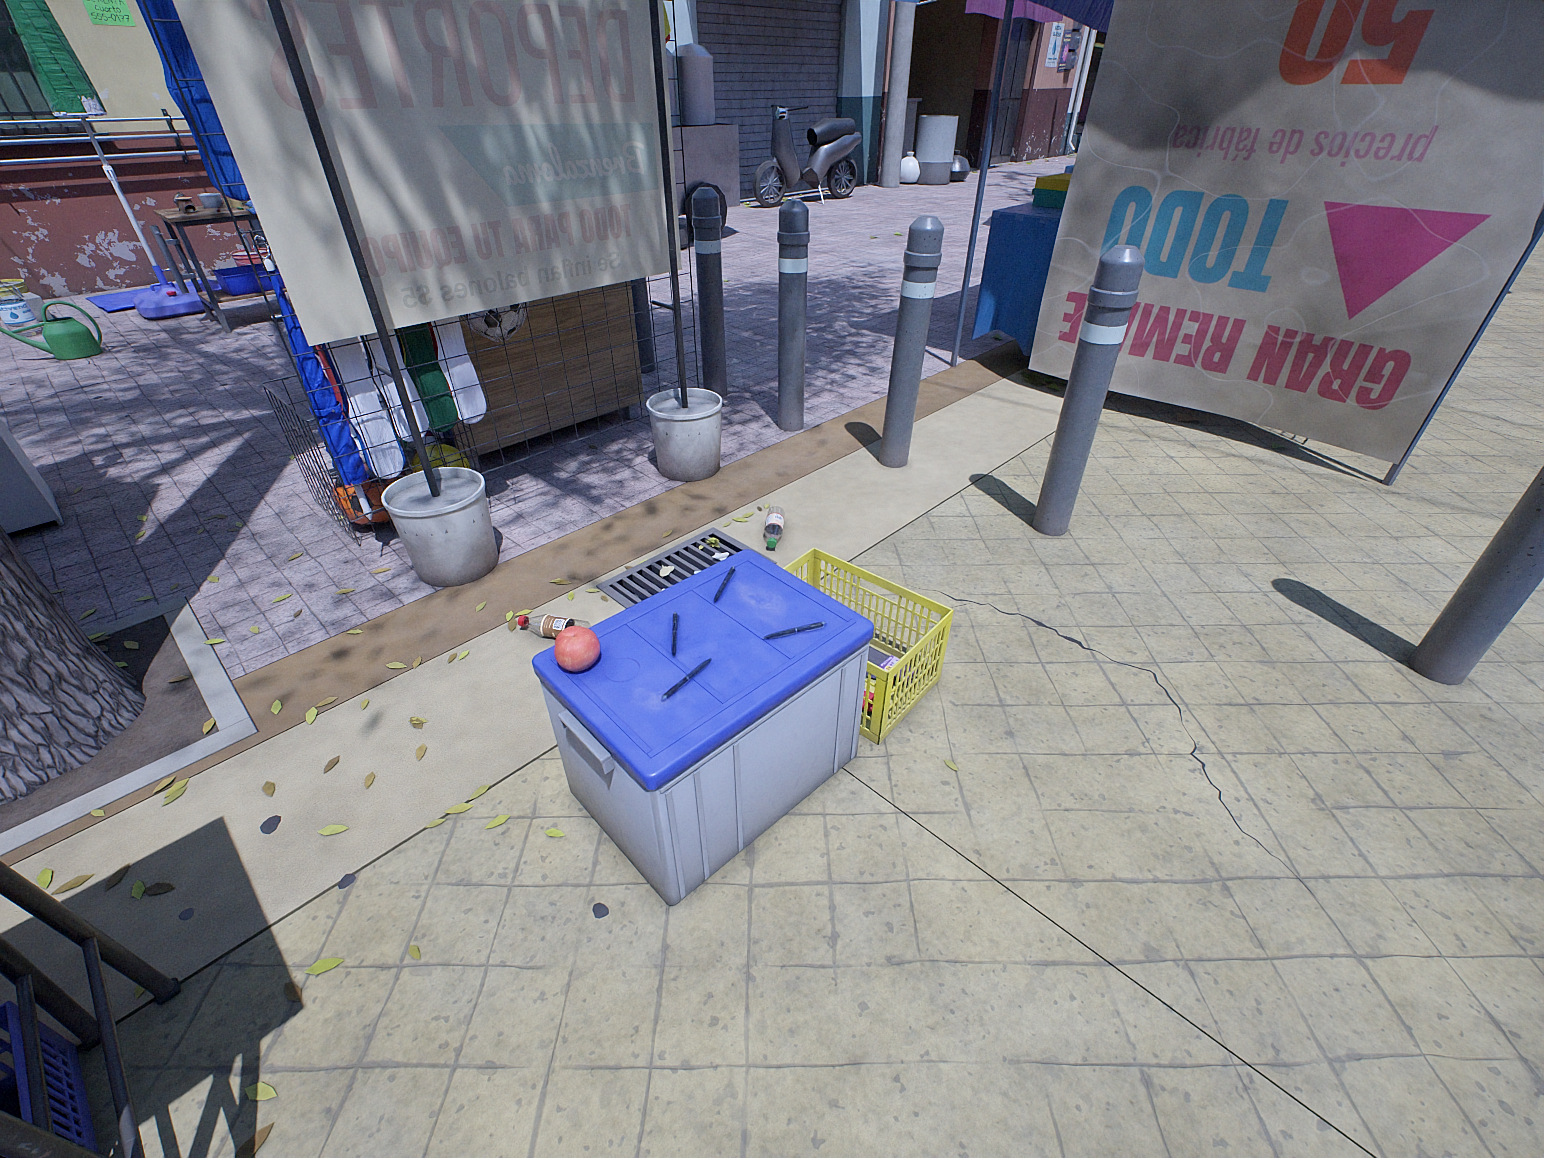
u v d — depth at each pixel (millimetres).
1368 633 2001
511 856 1431
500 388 2722
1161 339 3074
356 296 1890
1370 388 2620
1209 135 2665
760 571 1556
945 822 1495
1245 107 2545
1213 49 2543
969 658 1918
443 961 1261
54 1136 729
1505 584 1652
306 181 1713
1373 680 1845
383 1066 1127
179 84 1542
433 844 1454
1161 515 2544
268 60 1575
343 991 1220
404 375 2125
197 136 1610
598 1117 1071
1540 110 2089
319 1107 1082
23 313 4295
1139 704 1776
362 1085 1106
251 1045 1152
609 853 1436
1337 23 2281
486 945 1284
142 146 5113
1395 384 2563
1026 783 1577
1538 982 1228
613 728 1180
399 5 1699
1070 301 3243
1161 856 1428
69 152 4877
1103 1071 1119
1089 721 1729
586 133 2145
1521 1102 1084
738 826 1373
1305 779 1585
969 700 1788
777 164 8447
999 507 2593
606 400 3097
